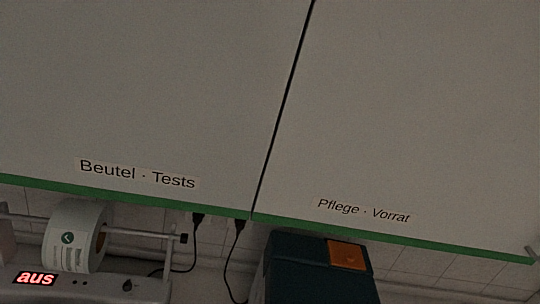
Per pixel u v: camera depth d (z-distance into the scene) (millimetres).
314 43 465
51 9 433
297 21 449
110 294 889
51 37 452
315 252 928
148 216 1081
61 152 550
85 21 442
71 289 876
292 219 643
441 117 532
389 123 536
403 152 566
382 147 560
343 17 447
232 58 473
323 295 825
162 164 567
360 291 860
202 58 472
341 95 507
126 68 477
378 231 666
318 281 854
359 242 1171
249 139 545
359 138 549
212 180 589
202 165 571
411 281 1293
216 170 577
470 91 510
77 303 877
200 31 452
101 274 927
